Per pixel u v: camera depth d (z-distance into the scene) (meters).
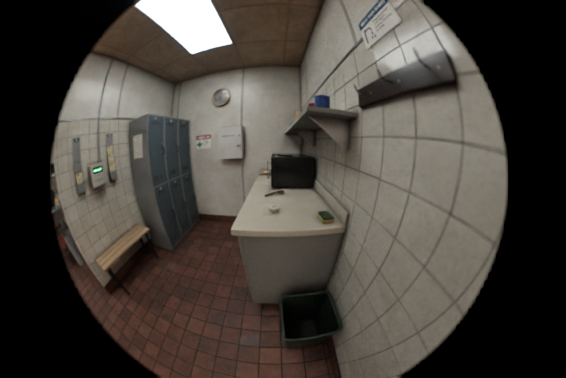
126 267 0.772
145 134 1.051
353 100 0.561
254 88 1.854
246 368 0.310
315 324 0.718
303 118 0.722
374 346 0.174
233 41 1.034
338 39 0.508
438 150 0.175
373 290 0.357
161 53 0.779
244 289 1.110
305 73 1.482
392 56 0.225
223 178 2.205
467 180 0.093
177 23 0.448
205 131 2.001
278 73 1.792
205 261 1.417
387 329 0.182
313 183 1.364
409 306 0.160
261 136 2.054
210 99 1.866
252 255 0.732
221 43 1.020
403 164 0.311
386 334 0.170
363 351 0.201
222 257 1.537
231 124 1.992
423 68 0.130
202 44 0.938
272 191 1.257
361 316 0.355
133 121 0.989
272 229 0.692
